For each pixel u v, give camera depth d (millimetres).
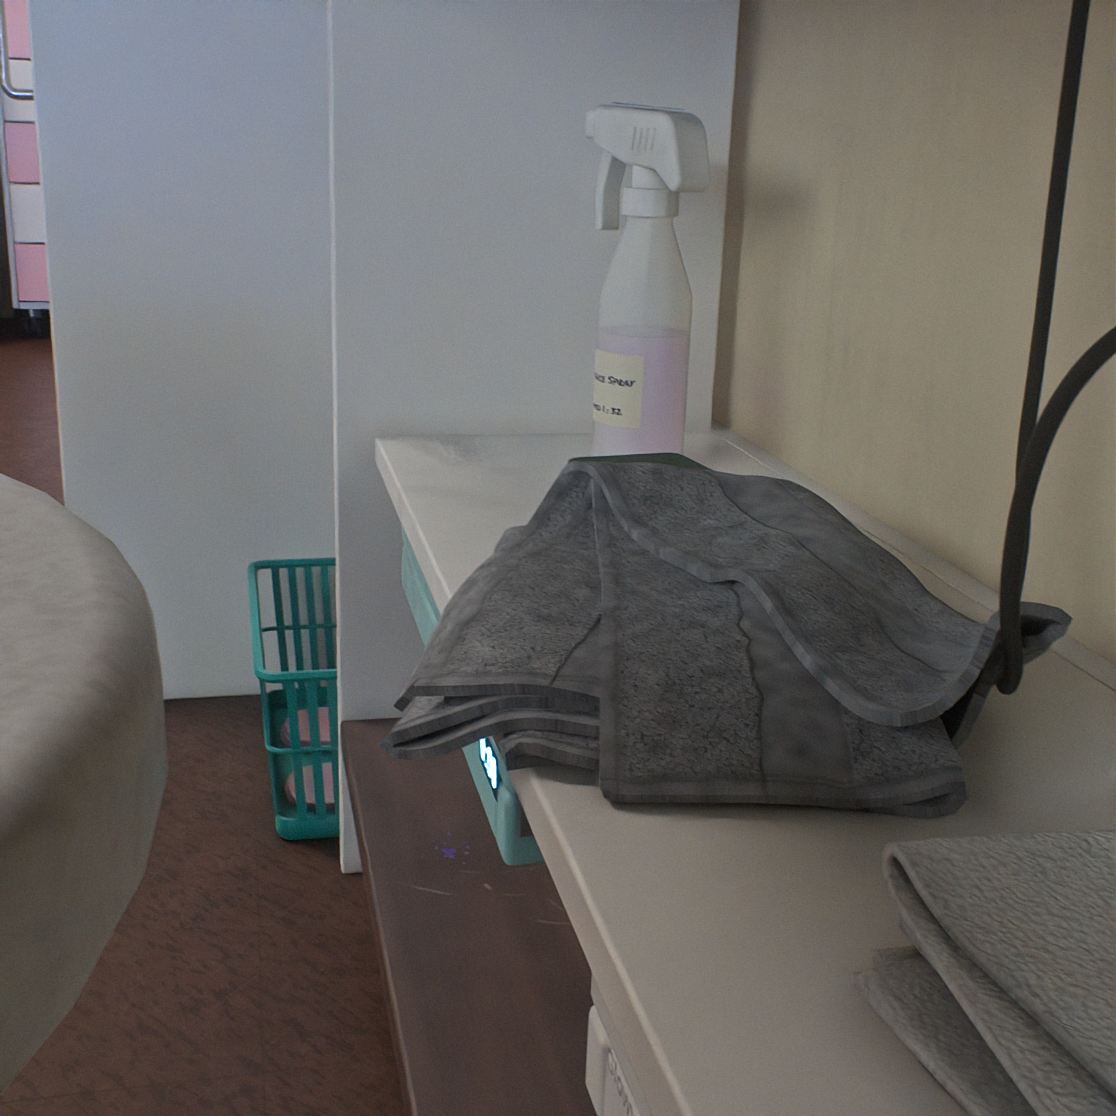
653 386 774
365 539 902
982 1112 269
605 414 787
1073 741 461
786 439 846
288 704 970
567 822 395
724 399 952
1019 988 272
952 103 637
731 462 843
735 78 910
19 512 209
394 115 827
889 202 702
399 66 820
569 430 912
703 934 342
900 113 687
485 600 499
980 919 295
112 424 1169
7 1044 119
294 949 881
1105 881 314
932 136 657
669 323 766
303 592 1251
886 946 339
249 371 1182
